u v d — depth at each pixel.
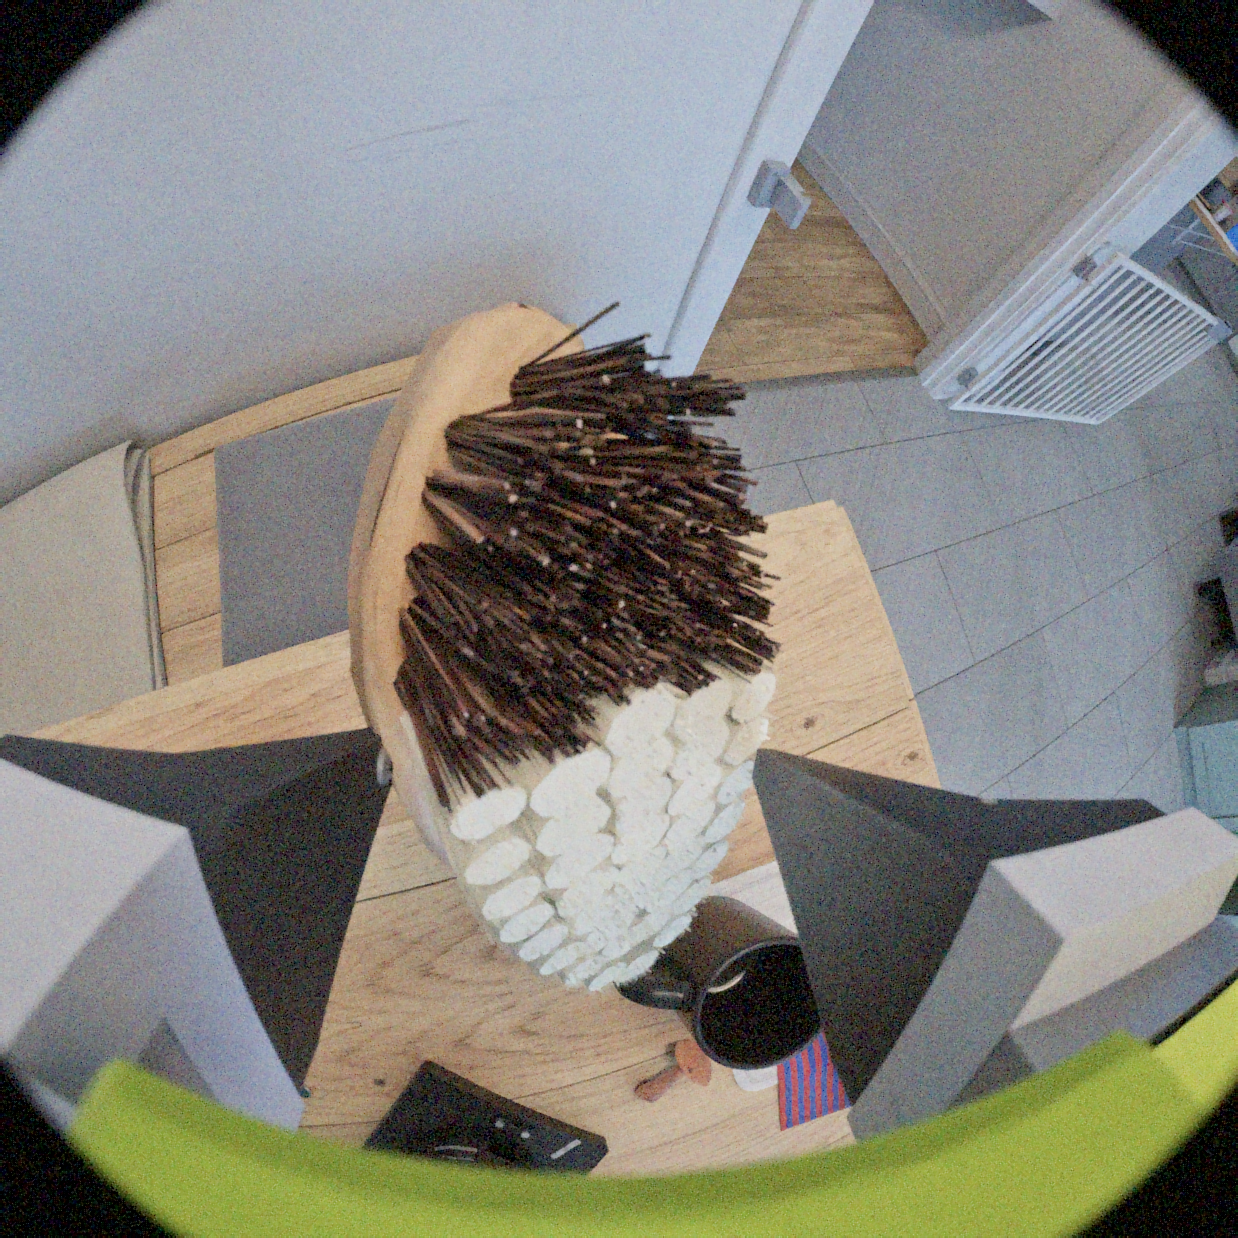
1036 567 1.406
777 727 0.386
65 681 0.512
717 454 0.067
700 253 0.728
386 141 0.404
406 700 0.074
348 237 0.505
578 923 0.089
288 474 0.604
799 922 0.072
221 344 0.559
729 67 0.414
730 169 0.574
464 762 0.066
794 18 0.348
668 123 0.485
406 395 0.076
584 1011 0.319
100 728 0.300
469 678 0.087
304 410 0.682
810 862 0.072
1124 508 1.581
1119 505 1.577
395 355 0.737
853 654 0.409
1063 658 1.356
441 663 0.066
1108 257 0.848
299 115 0.329
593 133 0.478
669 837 0.096
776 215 1.570
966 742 1.236
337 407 0.694
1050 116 0.761
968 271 1.291
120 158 0.252
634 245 0.680
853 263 1.572
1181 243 0.896
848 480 1.343
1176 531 1.653
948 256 1.333
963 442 1.458
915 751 0.400
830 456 1.351
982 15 0.704
